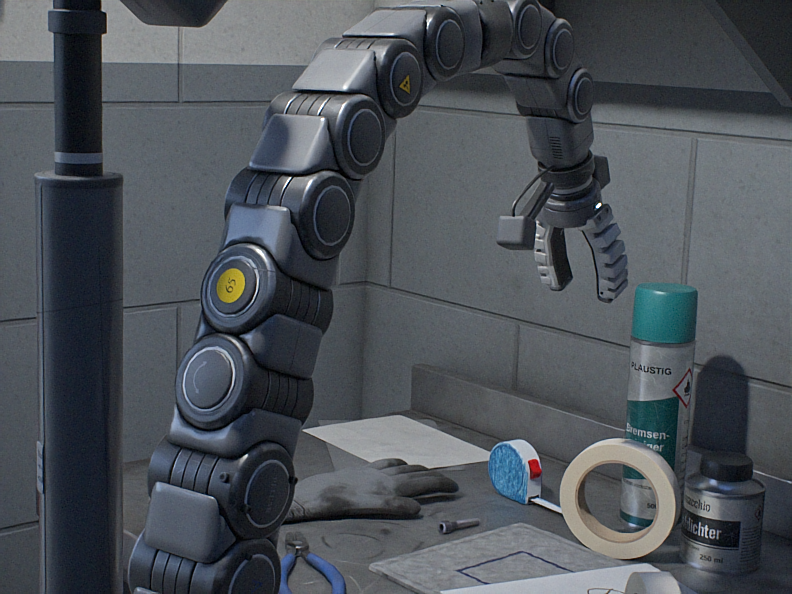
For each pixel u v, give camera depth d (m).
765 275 1.469
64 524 0.877
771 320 1.469
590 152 1.158
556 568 1.316
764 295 1.472
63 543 0.880
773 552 1.394
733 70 1.476
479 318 1.806
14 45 1.589
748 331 1.492
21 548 1.700
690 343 1.409
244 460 0.809
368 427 1.768
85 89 0.841
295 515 1.415
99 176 0.852
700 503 1.330
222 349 0.823
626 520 1.451
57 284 0.850
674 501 1.327
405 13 0.927
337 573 1.264
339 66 0.883
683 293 1.396
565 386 1.702
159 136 1.727
